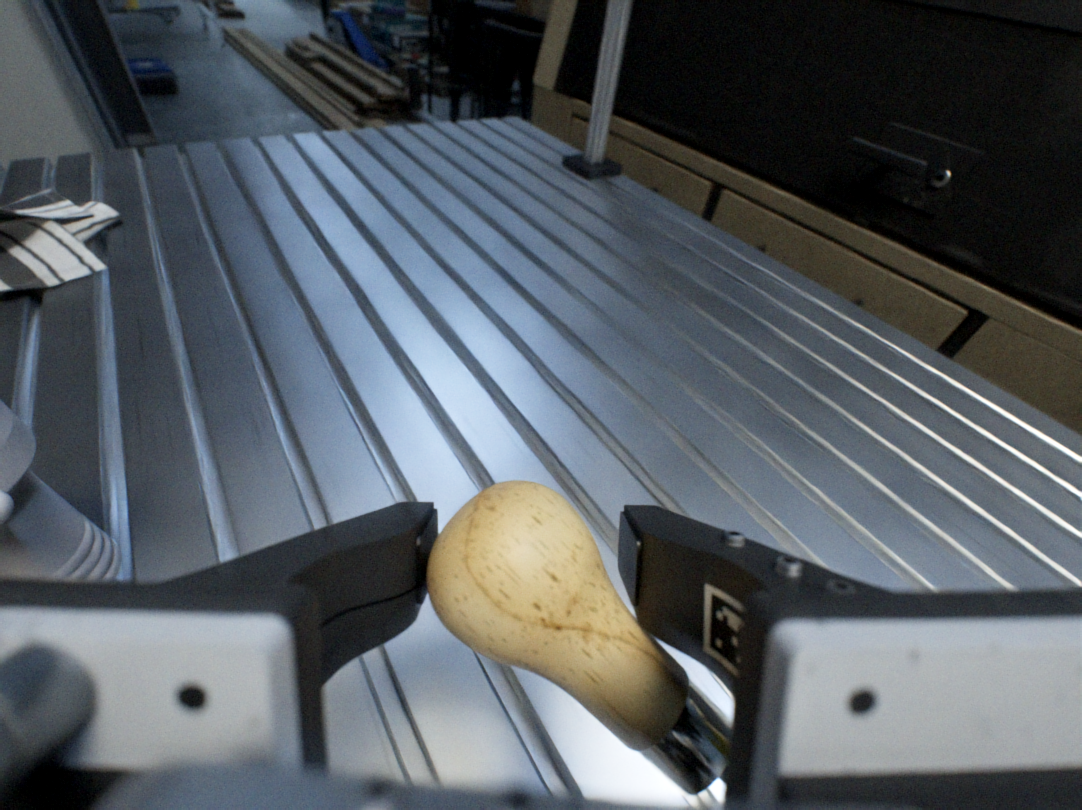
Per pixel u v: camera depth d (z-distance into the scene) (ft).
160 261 1.321
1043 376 1.806
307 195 1.623
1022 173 1.717
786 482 0.928
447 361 1.081
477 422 0.958
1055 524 0.936
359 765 0.552
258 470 0.826
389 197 1.675
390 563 0.297
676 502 0.871
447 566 0.296
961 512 0.918
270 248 1.427
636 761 0.583
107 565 0.654
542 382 1.063
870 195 2.103
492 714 0.604
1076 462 1.075
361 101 10.202
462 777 0.555
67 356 0.972
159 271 1.231
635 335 1.228
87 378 0.935
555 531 0.303
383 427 0.924
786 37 2.247
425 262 1.382
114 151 1.741
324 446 0.877
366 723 0.583
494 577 0.282
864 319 1.411
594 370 1.111
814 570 0.254
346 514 0.783
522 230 1.593
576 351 1.155
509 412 1.030
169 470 0.807
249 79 12.367
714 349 1.220
